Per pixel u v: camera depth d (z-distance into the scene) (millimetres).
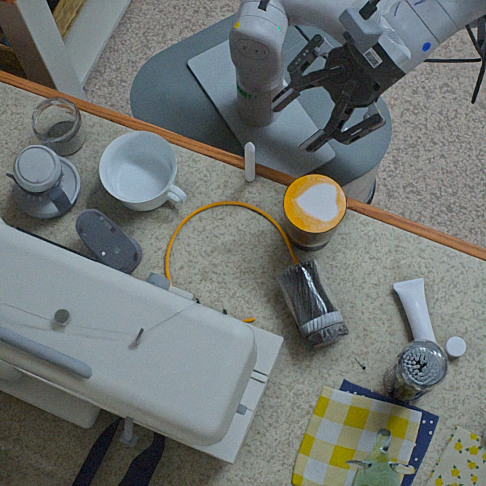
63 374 646
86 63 1700
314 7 1221
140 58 1953
